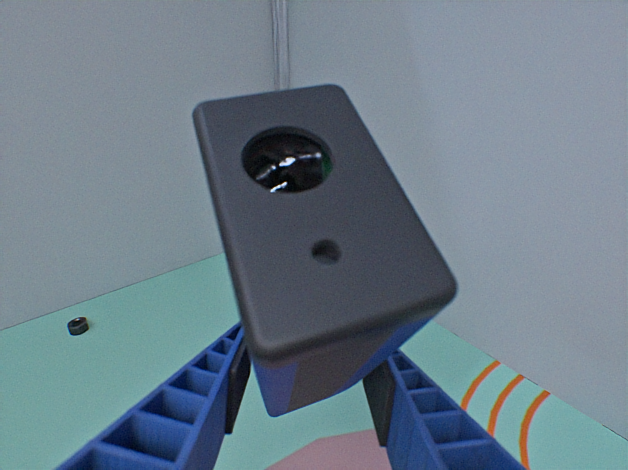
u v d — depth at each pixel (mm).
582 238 354
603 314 358
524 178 380
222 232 60
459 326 505
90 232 535
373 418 105
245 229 59
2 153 435
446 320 520
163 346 485
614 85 301
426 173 474
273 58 624
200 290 598
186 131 573
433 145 454
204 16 527
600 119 315
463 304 489
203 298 580
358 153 71
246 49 587
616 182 319
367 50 489
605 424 386
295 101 78
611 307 351
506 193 400
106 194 531
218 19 541
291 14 585
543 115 349
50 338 493
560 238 370
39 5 407
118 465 58
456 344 498
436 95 431
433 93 433
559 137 344
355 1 481
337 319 52
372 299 55
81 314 539
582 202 345
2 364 450
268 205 62
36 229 488
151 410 74
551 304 396
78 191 505
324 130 74
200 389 87
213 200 63
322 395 119
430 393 89
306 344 51
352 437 375
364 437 376
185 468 58
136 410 69
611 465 350
